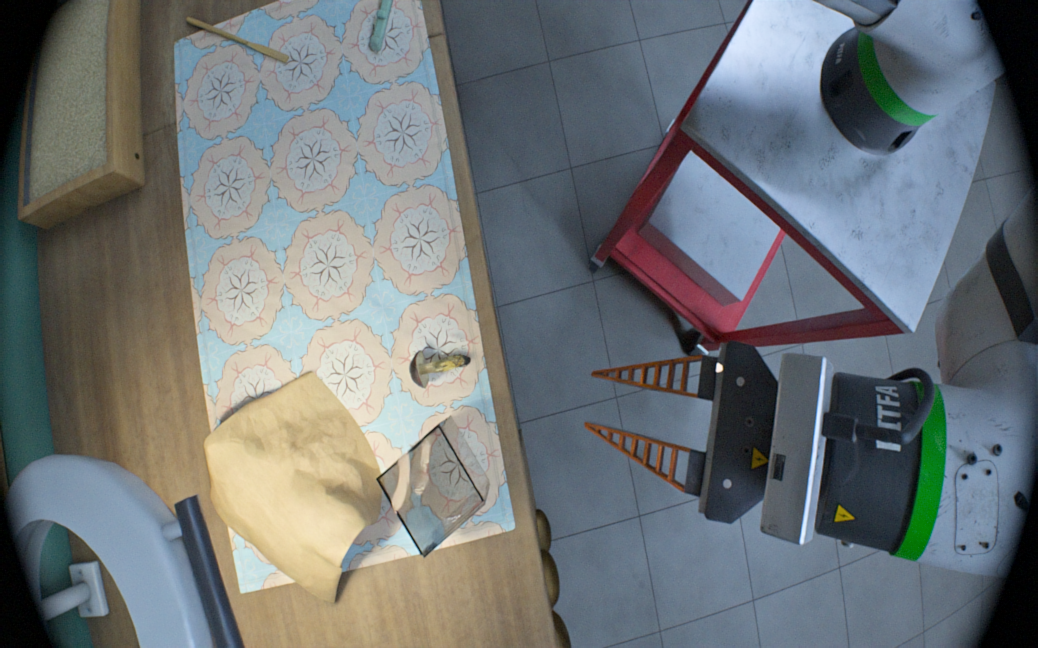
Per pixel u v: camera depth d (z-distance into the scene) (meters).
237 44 0.553
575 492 1.361
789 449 0.257
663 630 1.334
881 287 0.567
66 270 0.541
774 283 1.390
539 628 0.510
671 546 1.348
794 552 1.341
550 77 1.435
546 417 1.375
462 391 0.525
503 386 0.526
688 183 1.085
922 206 0.573
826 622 1.326
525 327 1.391
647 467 0.380
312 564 0.461
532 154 1.422
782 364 0.268
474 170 1.421
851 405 0.286
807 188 0.576
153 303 0.537
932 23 0.375
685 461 1.362
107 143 0.493
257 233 0.538
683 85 1.429
